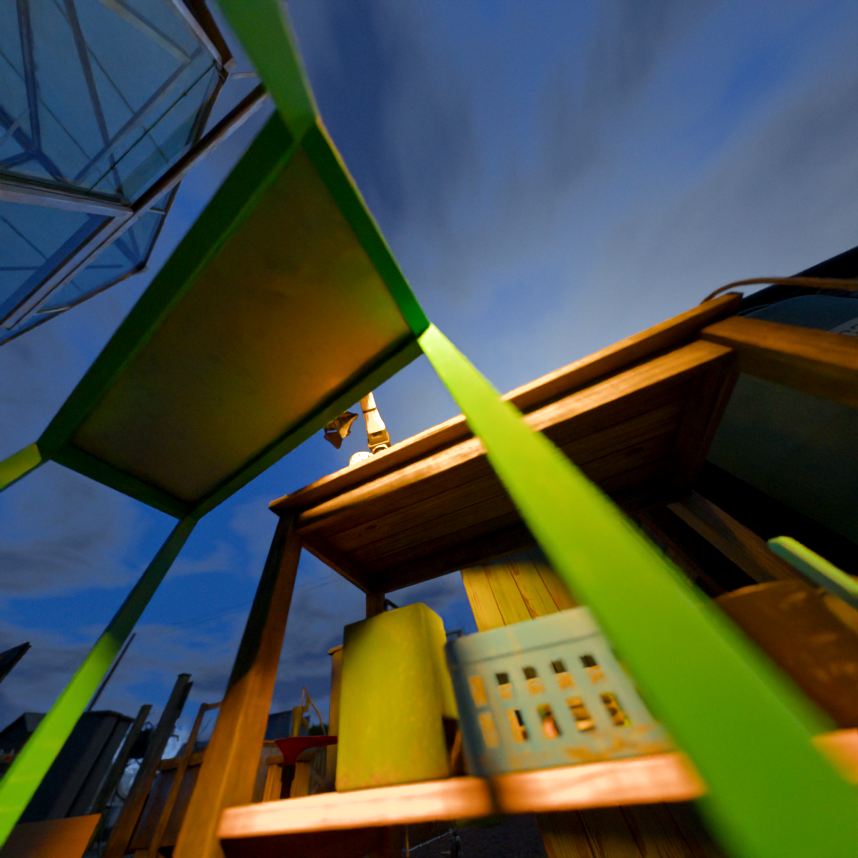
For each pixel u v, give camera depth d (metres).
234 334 0.472
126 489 0.634
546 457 0.168
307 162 0.350
